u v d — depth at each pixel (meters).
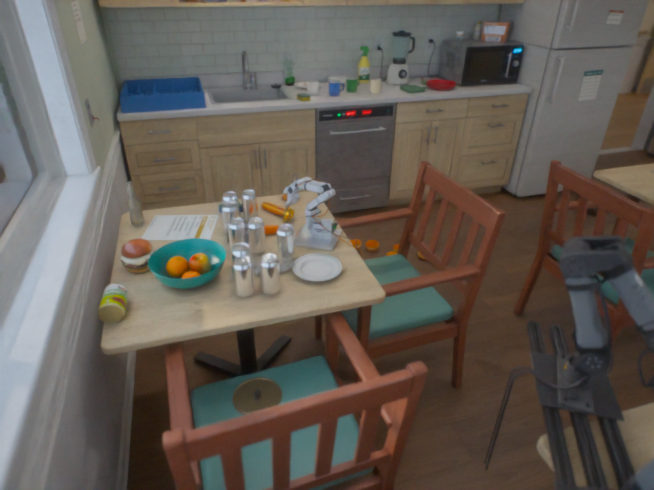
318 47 3.541
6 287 1.255
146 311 1.477
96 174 1.965
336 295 1.560
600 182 4.303
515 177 3.915
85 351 1.507
